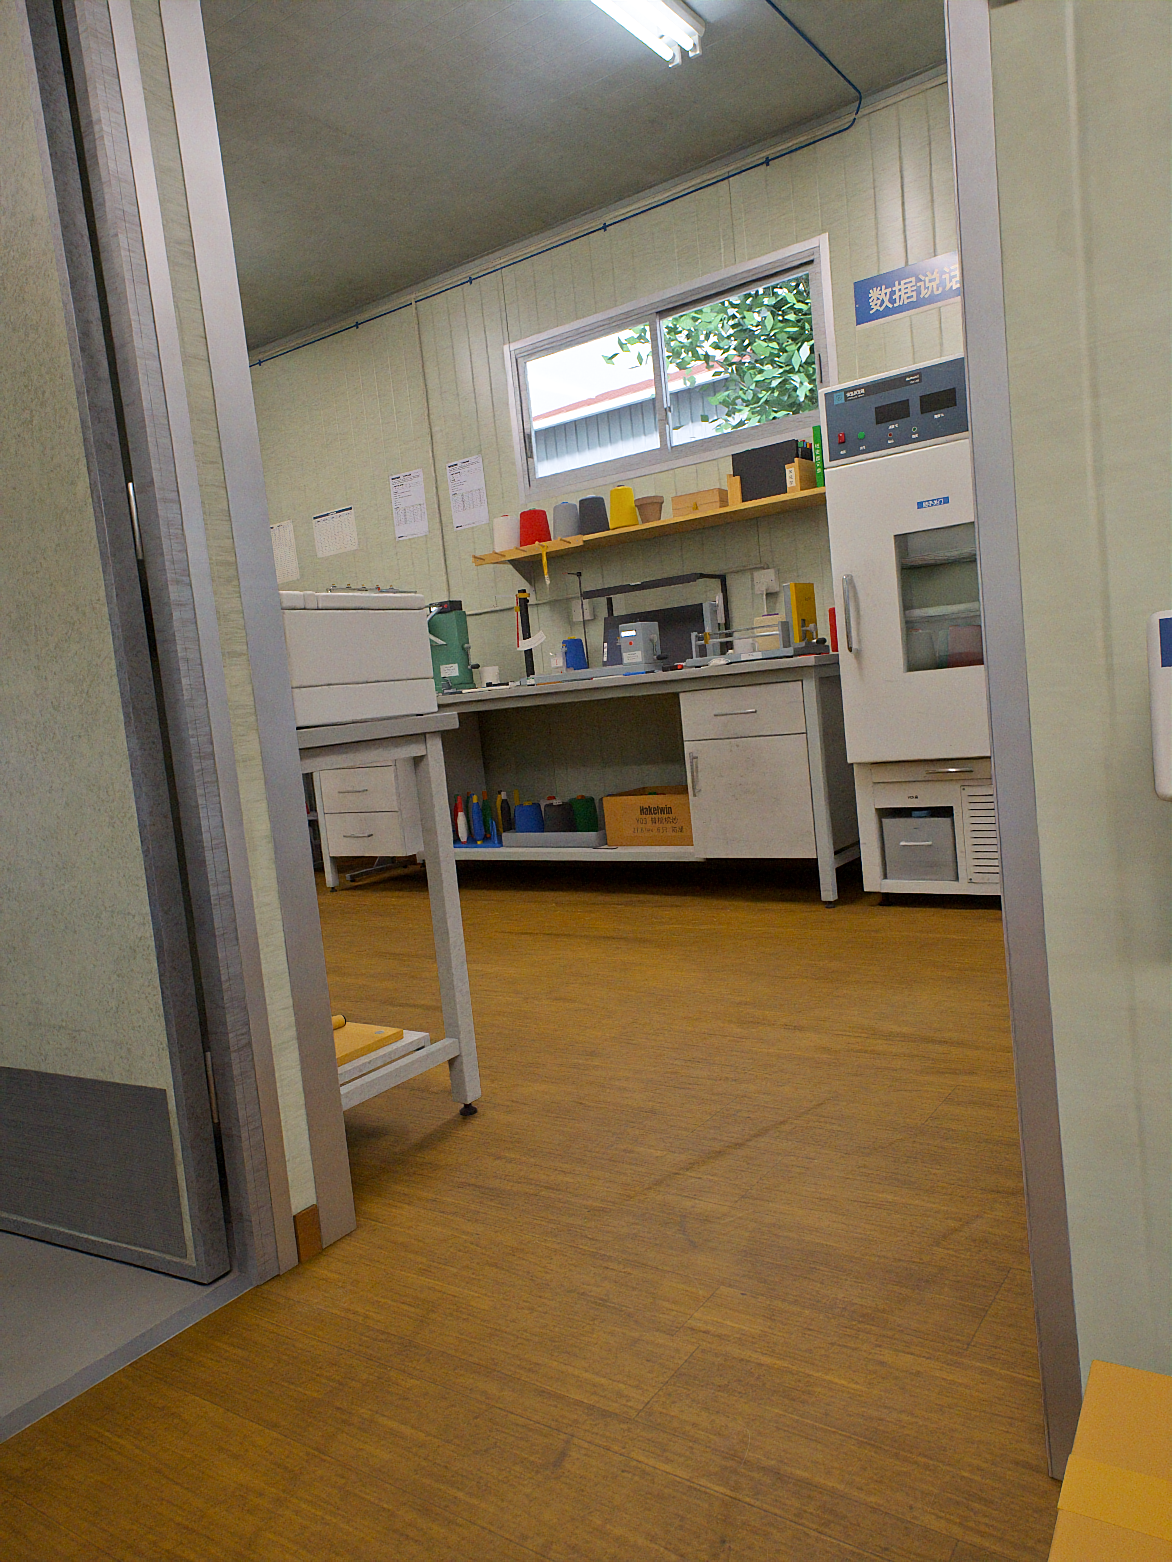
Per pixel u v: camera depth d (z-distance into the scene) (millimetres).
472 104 3560
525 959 3267
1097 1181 992
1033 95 913
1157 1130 958
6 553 1579
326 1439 1206
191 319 1504
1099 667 937
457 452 4977
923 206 3717
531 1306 1418
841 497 3318
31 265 1471
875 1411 1160
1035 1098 1010
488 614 4994
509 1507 1078
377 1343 1373
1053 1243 1018
